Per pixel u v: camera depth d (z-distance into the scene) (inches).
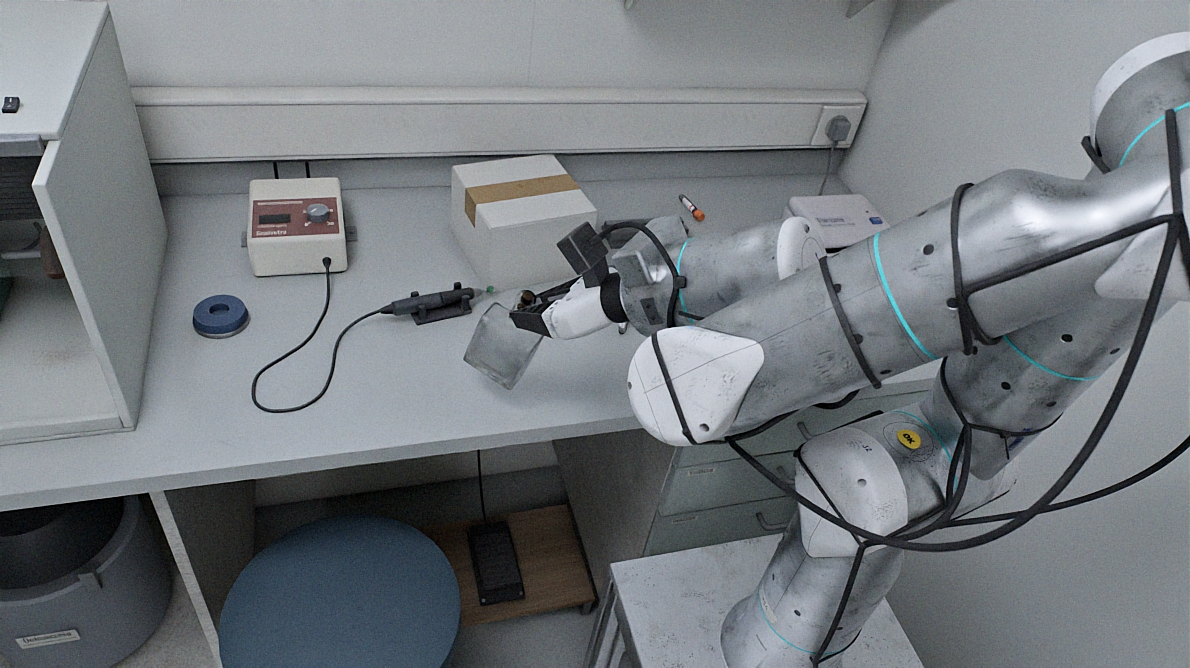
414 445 41.35
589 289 34.88
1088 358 24.46
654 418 26.35
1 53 35.63
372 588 46.47
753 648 38.27
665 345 25.96
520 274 50.89
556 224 49.51
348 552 48.00
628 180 63.30
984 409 27.31
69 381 40.54
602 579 69.39
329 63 51.09
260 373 43.06
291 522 76.47
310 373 43.75
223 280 48.18
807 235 29.50
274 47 49.46
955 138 55.47
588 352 48.16
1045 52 47.78
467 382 44.95
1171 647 43.28
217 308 45.55
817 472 30.50
